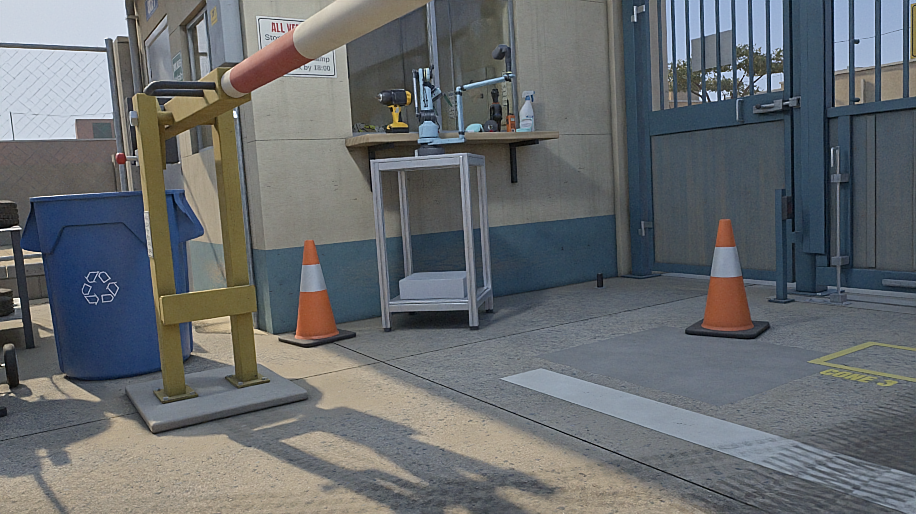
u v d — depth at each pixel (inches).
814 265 151.47
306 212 148.90
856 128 138.18
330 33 51.42
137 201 115.05
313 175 149.29
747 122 163.03
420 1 42.25
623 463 69.41
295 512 63.19
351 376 108.91
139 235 115.59
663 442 74.18
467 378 103.63
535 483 66.09
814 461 66.95
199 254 195.34
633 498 61.75
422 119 143.25
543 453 73.25
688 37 174.80
